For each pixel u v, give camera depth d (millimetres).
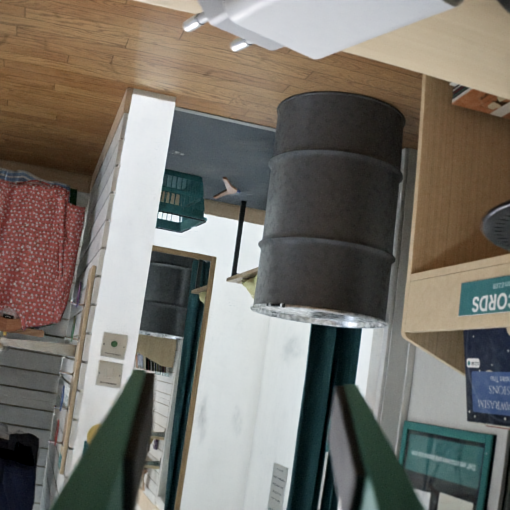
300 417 2907
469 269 1464
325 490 2841
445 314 1526
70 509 107
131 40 2278
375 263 2373
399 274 2767
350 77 2298
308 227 2372
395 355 2722
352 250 2340
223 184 3841
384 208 2414
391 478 117
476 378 1636
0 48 2473
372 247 2353
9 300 3133
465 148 1790
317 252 2345
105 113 3012
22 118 3229
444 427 2396
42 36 2333
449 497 2284
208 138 3129
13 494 2752
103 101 2872
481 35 230
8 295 3133
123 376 2546
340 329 2923
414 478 2527
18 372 3873
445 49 245
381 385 2703
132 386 145
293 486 2845
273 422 3824
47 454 3866
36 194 3205
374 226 2380
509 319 1298
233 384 4123
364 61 2166
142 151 2661
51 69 2609
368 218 2371
